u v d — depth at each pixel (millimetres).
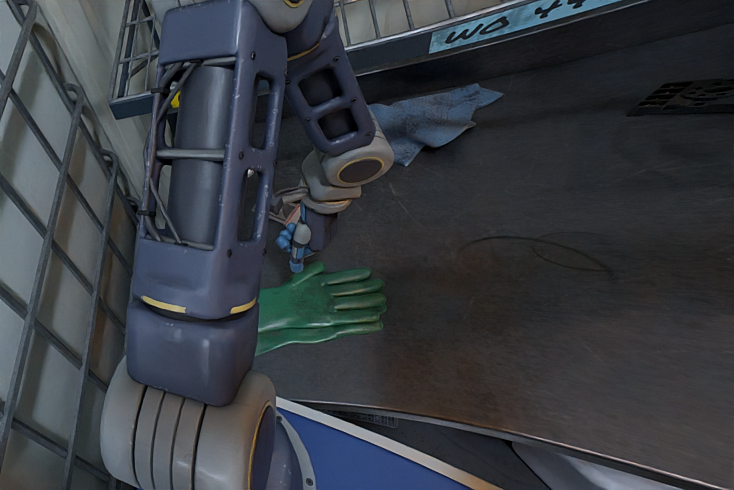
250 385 375
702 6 861
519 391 690
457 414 693
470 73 937
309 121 523
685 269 726
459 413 693
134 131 1314
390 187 898
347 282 831
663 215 760
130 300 1269
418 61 930
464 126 877
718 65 851
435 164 888
